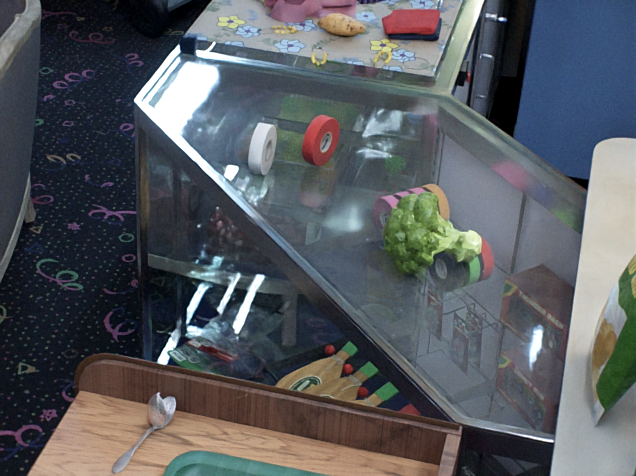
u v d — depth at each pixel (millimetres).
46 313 3742
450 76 2981
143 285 3030
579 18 4071
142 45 5244
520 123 4307
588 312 2174
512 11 4682
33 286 3847
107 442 1834
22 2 3723
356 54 3033
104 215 4187
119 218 4177
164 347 3642
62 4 5533
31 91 3595
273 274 3677
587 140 4281
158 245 4062
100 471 1786
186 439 1848
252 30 3111
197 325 3462
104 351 3613
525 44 4725
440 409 2013
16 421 3356
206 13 3178
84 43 5230
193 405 1886
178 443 1841
